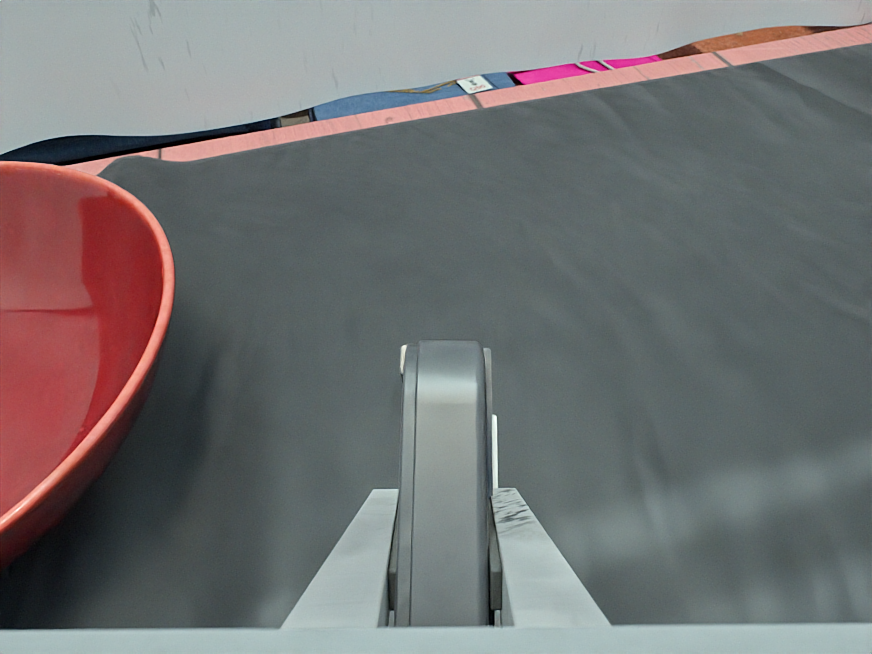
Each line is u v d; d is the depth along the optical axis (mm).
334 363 306
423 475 116
